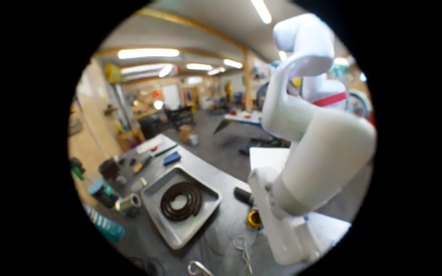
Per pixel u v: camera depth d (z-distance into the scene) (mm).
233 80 6662
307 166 73
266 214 138
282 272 80
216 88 7406
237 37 1808
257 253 131
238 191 270
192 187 323
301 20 87
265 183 153
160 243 151
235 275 94
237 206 251
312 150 70
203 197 285
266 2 604
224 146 2106
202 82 6202
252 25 1261
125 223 175
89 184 215
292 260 56
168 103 4916
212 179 355
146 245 137
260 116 1262
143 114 3423
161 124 3399
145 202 223
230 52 2886
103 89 982
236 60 3947
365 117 466
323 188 58
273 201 129
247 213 227
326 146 57
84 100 359
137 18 549
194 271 102
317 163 63
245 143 2119
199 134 2813
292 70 114
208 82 6612
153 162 474
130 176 374
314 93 219
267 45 2179
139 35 923
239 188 281
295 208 81
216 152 1942
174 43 1666
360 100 461
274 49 2413
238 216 223
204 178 363
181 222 210
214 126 3257
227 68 5307
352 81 1647
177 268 104
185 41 1708
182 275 91
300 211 77
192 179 334
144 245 135
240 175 1364
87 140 327
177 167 377
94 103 555
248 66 2538
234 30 1482
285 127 117
